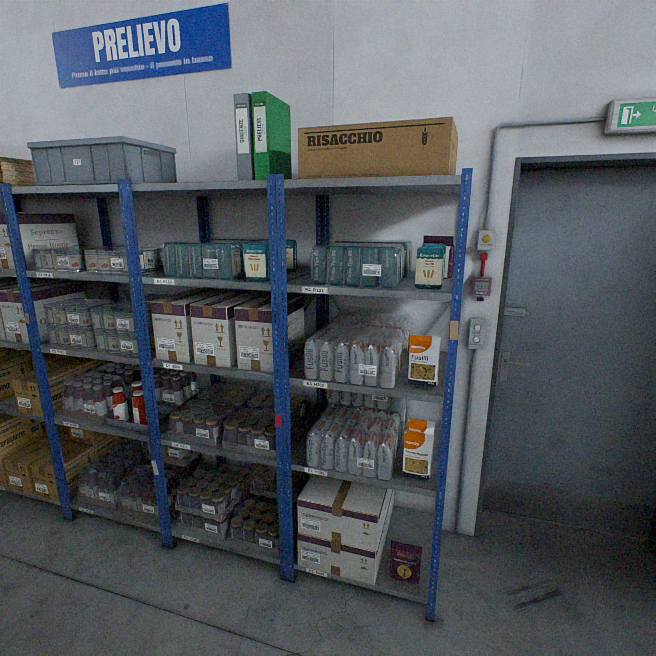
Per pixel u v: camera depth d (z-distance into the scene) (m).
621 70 1.721
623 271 2.117
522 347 2.358
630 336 2.180
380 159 1.571
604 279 2.152
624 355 2.210
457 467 2.380
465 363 2.219
